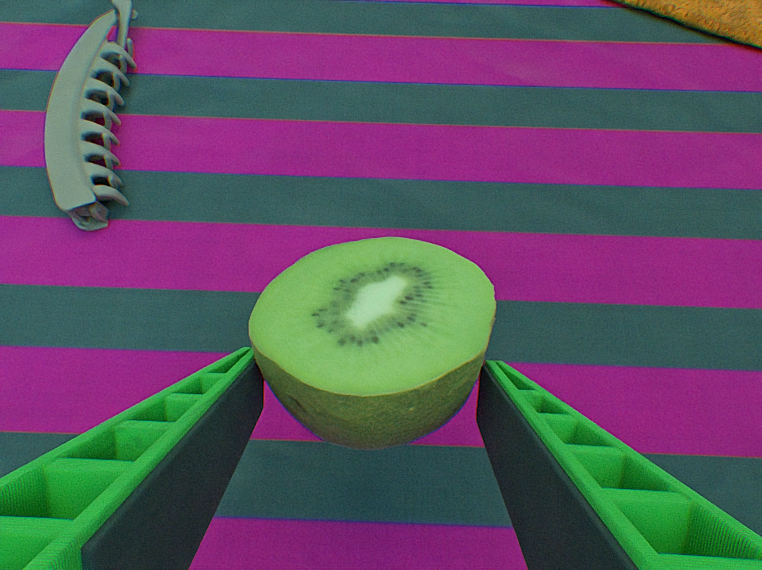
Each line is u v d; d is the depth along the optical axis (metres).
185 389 0.094
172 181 0.252
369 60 0.286
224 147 0.261
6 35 0.290
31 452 0.200
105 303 0.226
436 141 0.263
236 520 0.191
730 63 0.286
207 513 0.085
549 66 0.285
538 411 0.100
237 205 0.247
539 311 0.226
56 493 0.063
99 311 0.224
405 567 0.186
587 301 0.228
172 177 0.253
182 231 0.241
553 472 0.071
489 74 0.282
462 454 0.201
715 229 0.244
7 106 0.270
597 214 0.246
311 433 0.204
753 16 0.290
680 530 0.062
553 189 0.252
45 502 0.063
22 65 0.281
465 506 0.194
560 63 0.286
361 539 0.189
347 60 0.285
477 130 0.266
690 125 0.269
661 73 0.283
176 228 0.241
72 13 0.298
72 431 0.204
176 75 0.280
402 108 0.272
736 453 0.203
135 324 0.222
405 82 0.279
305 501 0.194
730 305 0.228
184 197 0.248
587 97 0.276
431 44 0.291
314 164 0.257
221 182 0.252
